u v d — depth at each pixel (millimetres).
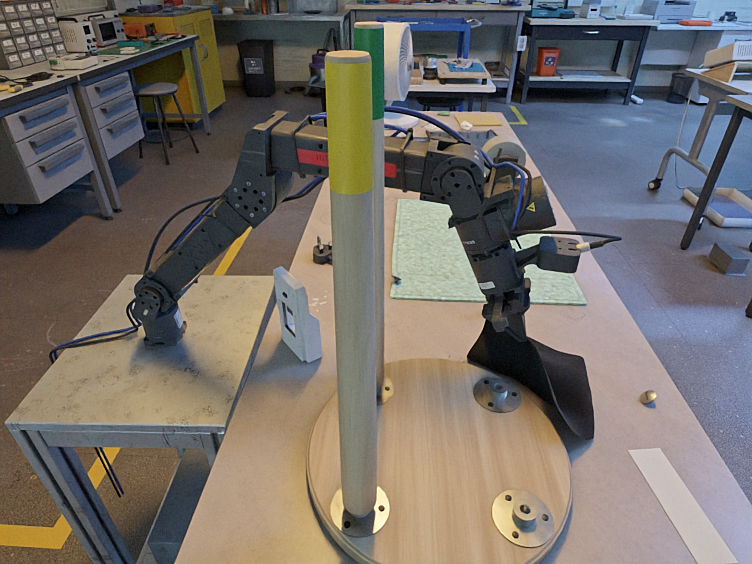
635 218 2718
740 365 1717
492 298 616
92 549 837
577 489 528
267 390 650
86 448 1418
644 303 2032
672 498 518
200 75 3802
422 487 506
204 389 706
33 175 2104
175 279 704
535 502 490
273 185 578
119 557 892
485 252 590
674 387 656
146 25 3491
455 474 519
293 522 496
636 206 2854
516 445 550
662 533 487
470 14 4549
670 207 2843
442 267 909
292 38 5343
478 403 603
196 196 2969
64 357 763
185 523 972
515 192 551
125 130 2791
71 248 2420
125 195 2980
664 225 2645
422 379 638
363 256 309
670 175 3279
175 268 693
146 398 691
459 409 595
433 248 970
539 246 575
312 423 603
